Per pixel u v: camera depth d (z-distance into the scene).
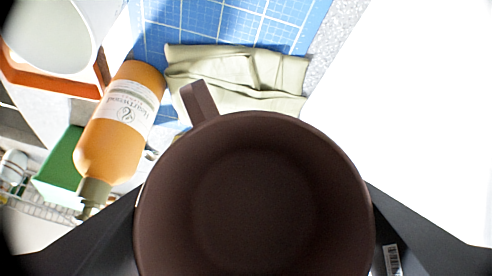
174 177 0.091
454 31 0.160
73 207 0.552
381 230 0.069
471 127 0.136
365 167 0.236
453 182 0.141
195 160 0.102
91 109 0.471
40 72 0.389
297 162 0.126
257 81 0.359
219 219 0.128
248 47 0.322
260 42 0.319
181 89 0.089
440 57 0.170
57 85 0.403
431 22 0.184
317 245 0.113
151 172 0.074
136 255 0.068
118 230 0.063
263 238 0.127
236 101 0.379
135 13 0.294
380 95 0.237
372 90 0.252
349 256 0.081
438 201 0.149
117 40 0.333
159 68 0.368
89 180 0.265
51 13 0.181
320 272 0.094
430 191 0.157
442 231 0.060
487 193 0.117
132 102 0.316
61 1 0.189
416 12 0.204
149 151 0.435
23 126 0.694
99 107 0.304
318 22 0.289
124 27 0.315
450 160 0.147
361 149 0.249
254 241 0.126
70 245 0.055
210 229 0.127
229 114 0.078
